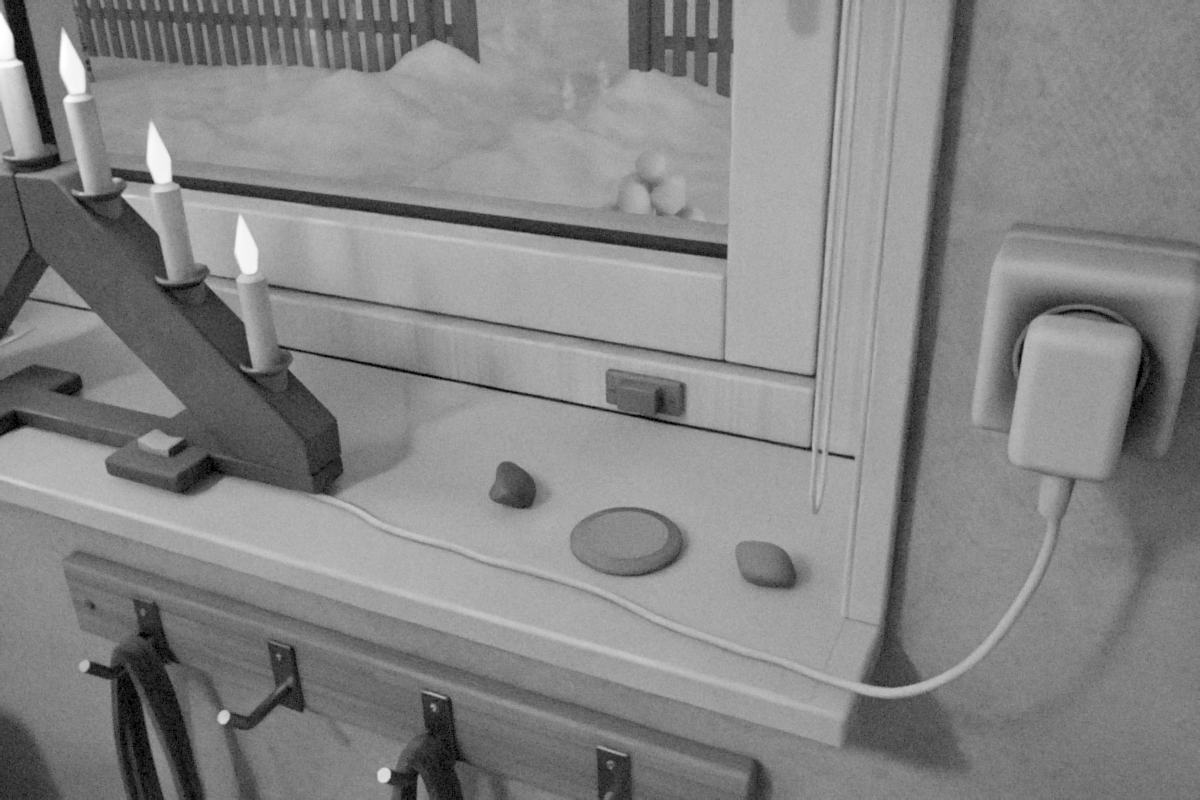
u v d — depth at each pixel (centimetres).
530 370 70.8
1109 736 49.5
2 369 77.1
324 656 68.0
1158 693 47.6
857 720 55.1
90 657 82.6
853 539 49.3
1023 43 39.2
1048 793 52.2
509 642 52.3
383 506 60.6
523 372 71.1
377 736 71.9
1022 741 51.6
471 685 64.2
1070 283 37.5
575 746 62.0
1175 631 46.1
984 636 50.0
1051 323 36.8
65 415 67.7
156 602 73.1
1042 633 48.8
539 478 62.8
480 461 64.6
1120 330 36.2
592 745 61.4
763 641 50.1
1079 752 50.5
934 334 45.1
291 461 60.2
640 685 49.9
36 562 80.2
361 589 55.1
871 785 56.5
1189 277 36.4
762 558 53.1
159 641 74.3
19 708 90.7
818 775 57.6
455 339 72.2
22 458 66.1
